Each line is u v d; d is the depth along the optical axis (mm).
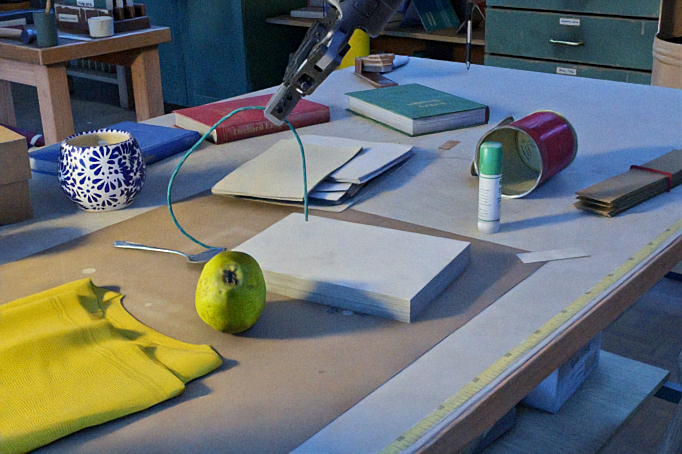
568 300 831
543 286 861
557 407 1625
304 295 842
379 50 4241
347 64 3298
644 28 2931
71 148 1055
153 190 1159
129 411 660
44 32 2453
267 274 855
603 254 930
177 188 1164
